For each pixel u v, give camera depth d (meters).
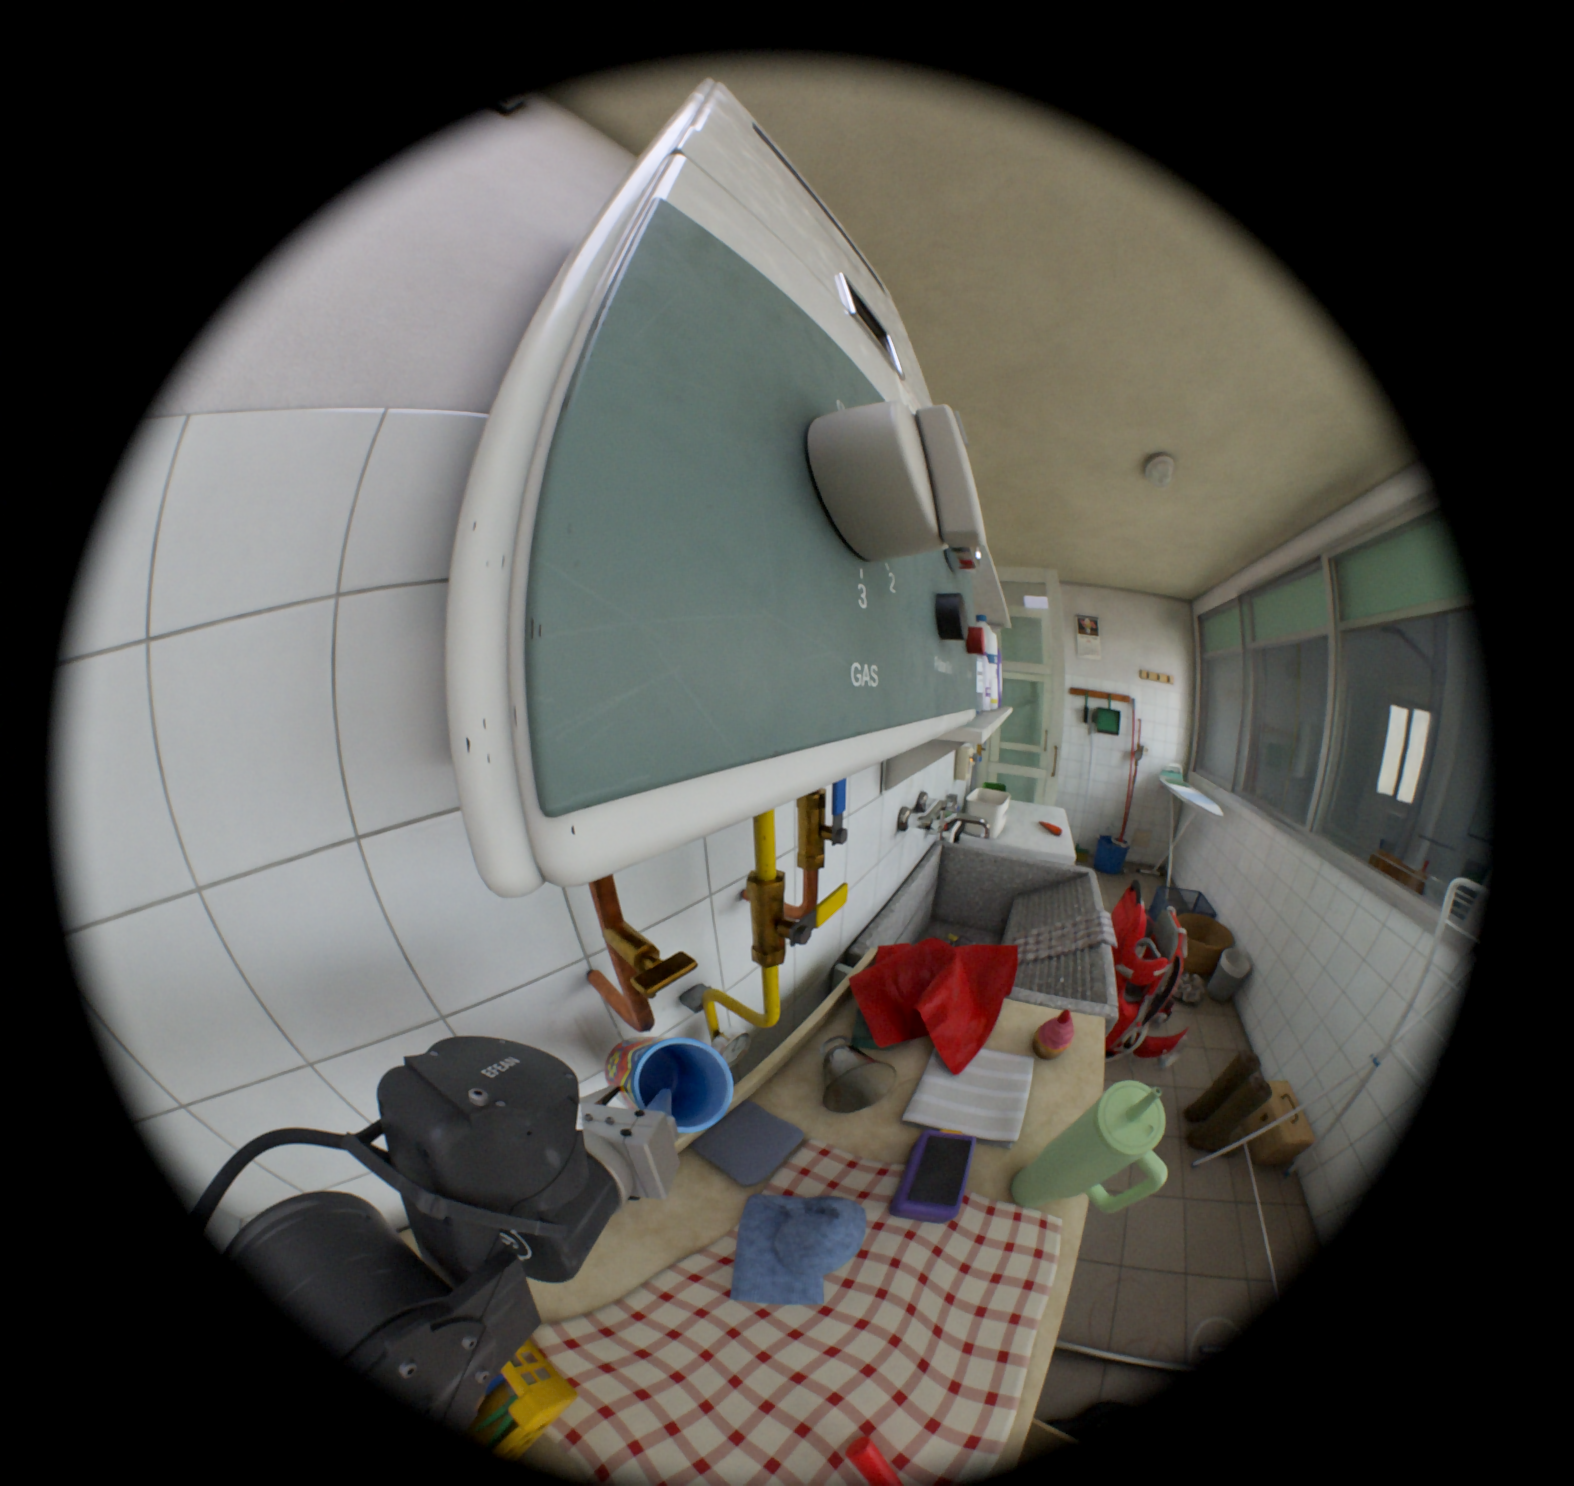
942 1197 0.144
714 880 0.376
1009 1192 0.137
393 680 0.126
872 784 0.660
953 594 0.143
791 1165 0.240
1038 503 1.141
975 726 0.533
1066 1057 0.289
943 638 0.156
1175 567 0.999
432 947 0.153
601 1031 0.271
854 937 0.717
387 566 0.099
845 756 0.092
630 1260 0.097
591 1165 0.077
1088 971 0.471
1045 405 0.473
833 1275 0.095
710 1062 0.232
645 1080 0.243
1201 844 1.284
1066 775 2.535
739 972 0.429
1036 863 0.923
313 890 0.079
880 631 0.099
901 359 0.127
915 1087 0.332
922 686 0.135
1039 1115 0.221
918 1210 0.139
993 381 0.470
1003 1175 0.162
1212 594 0.924
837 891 0.267
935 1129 0.256
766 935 0.240
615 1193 0.072
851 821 0.611
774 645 0.064
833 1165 0.235
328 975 0.076
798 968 0.548
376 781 0.124
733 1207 0.183
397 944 0.130
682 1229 0.147
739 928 0.418
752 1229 0.152
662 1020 0.333
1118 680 2.021
